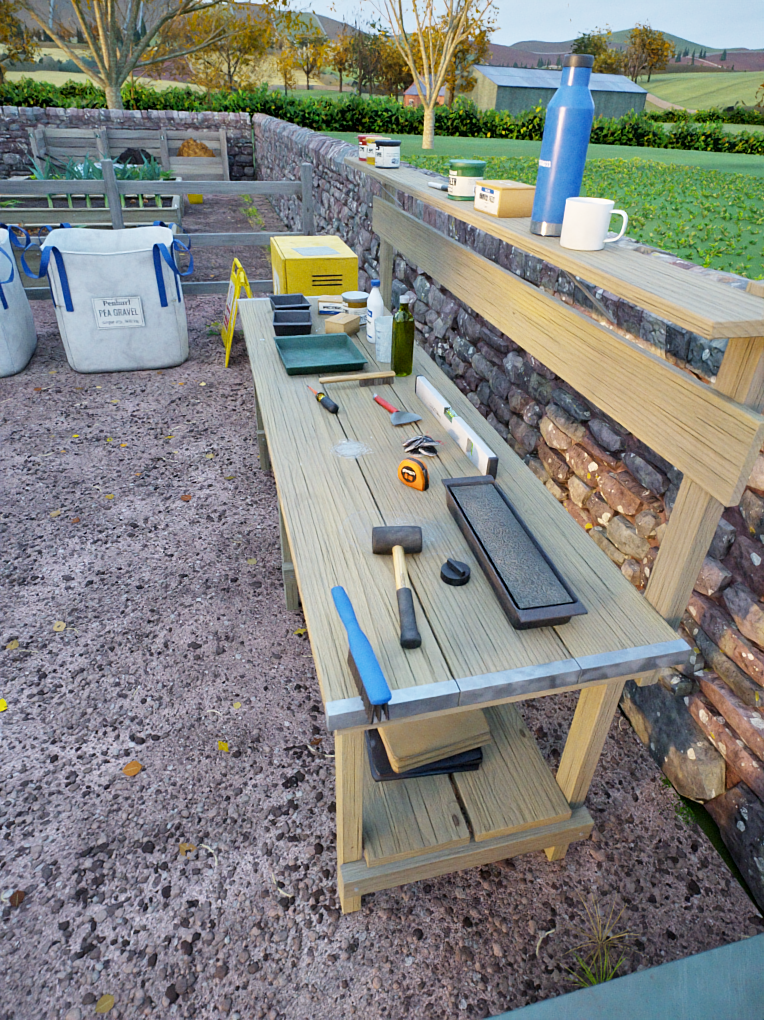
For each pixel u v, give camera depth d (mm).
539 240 1259
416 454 1761
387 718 1012
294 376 2233
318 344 2482
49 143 12629
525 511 1543
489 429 1921
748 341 967
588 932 1551
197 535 2884
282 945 1508
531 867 1678
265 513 3049
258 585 2596
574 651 1154
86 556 2730
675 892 1635
